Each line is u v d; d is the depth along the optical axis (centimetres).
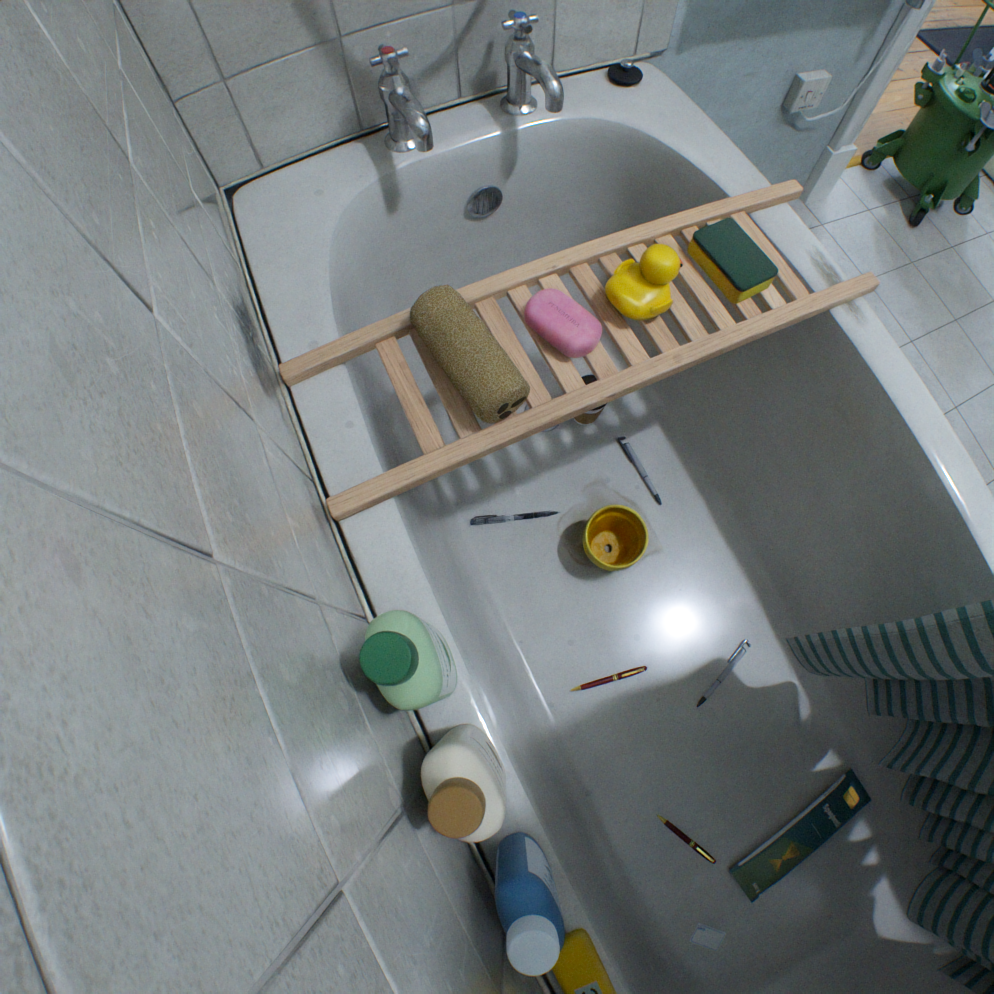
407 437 94.8
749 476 96.0
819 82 95.7
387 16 59.5
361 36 60.6
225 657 21.4
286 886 16.8
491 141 74.8
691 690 92.0
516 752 56.8
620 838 85.1
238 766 18.2
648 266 57.2
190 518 23.9
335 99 67.5
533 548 99.7
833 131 117.3
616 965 46.1
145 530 19.7
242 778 18.0
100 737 12.1
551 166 81.8
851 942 77.1
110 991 8.2
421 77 69.9
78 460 16.4
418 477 56.6
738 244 62.1
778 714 90.3
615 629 95.4
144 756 13.5
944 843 63.1
